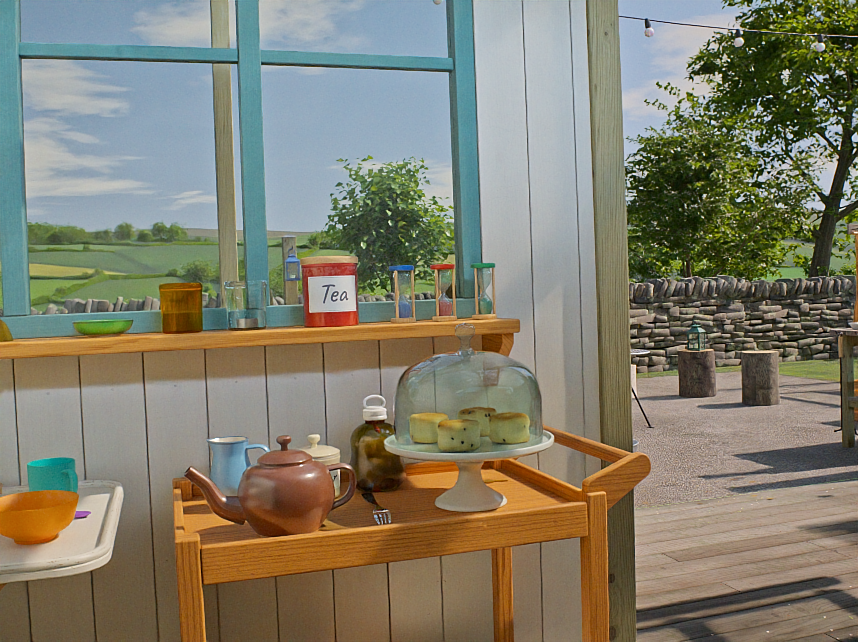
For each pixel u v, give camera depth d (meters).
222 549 1.097
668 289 10.393
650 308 10.345
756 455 5.116
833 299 11.168
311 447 1.434
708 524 3.697
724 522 3.709
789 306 10.968
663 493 4.285
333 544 1.140
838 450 5.146
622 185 1.760
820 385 8.340
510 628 1.629
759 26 28.187
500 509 1.315
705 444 5.541
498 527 1.209
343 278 1.487
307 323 1.500
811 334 11.007
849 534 3.436
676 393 8.193
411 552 1.172
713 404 7.350
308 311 1.496
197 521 1.303
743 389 7.271
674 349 10.358
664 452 5.336
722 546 3.370
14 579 0.981
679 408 7.198
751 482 4.426
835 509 3.824
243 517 1.190
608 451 1.357
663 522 3.757
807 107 29.052
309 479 1.182
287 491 1.164
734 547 3.349
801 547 3.303
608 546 1.767
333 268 1.479
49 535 1.105
